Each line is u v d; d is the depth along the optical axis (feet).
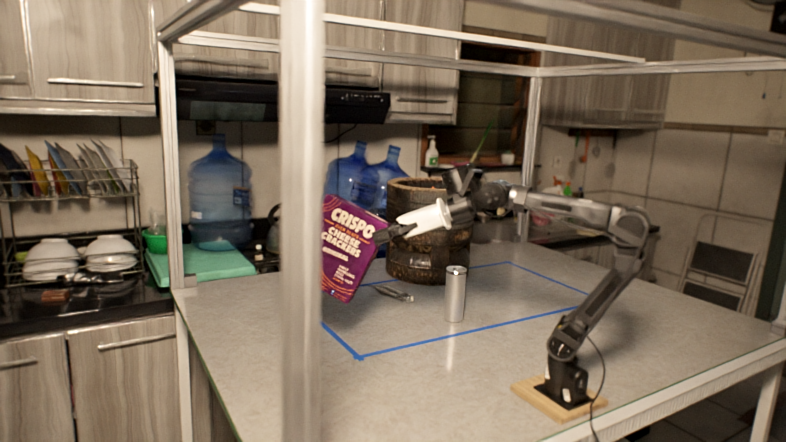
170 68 4.976
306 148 2.052
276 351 4.190
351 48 5.904
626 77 10.724
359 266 3.904
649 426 8.040
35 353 5.260
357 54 5.989
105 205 7.102
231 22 6.418
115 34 5.794
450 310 4.875
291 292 2.116
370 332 4.617
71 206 6.891
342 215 3.888
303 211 2.100
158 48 4.891
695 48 11.055
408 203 5.727
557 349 3.490
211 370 3.854
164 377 6.010
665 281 12.026
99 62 5.767
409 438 3.170
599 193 12.870
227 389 3.613
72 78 5.665
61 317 5.260
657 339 4.742
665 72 5.857
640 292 5.987
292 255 2.082
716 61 5.383
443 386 3.778
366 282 5.905
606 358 4.327
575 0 2.652
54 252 6.152
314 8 1.925
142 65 5.997
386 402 3.542
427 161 9.608
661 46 11.142
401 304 5.299
